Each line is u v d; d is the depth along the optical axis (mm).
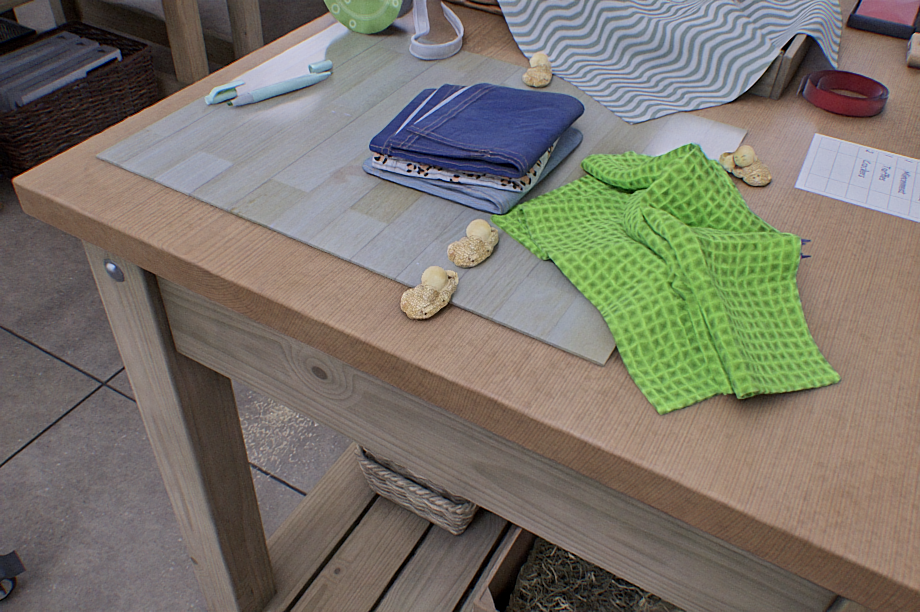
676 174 534
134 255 596
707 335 492
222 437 855
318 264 562
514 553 999
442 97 689
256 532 1001
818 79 799
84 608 1298
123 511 1436
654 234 521
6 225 2055
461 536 1198
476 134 635
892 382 497
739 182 665
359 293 541
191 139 677
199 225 591
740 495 429
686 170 536
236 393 1657
